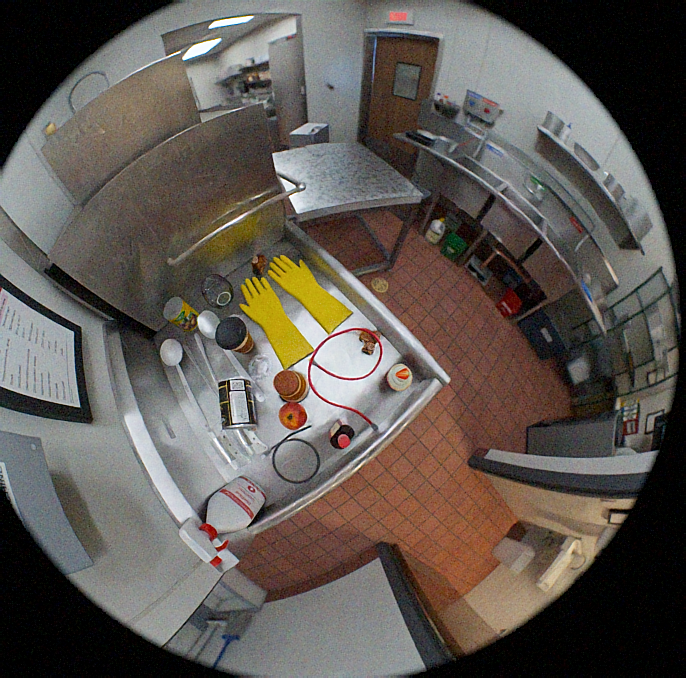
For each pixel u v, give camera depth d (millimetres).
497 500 896
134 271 373
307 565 822
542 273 913
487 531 775
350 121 1681
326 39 541
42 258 121
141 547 99
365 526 964
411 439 1195
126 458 230
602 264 492
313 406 498
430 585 413
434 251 1770
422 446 1170
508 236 1033
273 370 533
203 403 498
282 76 1064
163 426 364
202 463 397
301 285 612
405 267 1691
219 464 436
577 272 688
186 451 378
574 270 739
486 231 1193
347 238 1816
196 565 149
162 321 564
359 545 897
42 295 147
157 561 98
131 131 159
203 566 158
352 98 1369
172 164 262
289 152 1159
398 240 1325
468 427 1188
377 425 476
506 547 541
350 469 379
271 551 872
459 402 1264
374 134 1866
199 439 459
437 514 947
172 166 265
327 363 538
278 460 447
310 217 909
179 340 567
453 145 1021
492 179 1079
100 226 224
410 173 1854
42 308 137
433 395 433
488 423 1180
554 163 490
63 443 102
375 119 1654
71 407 153
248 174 412
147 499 202
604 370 614
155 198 292
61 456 83
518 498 682
